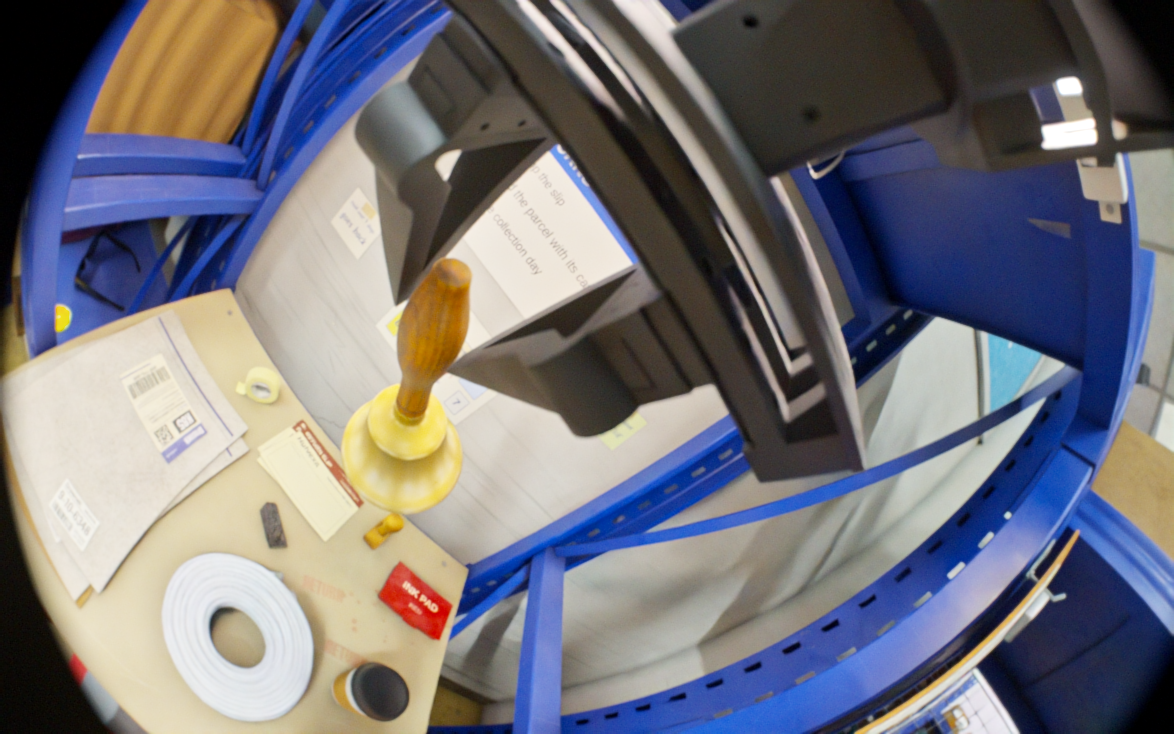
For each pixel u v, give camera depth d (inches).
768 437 2.59
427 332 3.92
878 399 23.43
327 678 8.00
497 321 19.24
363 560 14.44
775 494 25.42
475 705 36.80
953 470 28.26
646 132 2.38
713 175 17.35
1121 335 2.40
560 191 17.06
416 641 13.74
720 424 18.87
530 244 17.91
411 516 23.54
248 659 5.33
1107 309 2.74
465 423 21.20
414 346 4.05
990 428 8.70
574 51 2.07
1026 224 5.64
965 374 23.85
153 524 4.34
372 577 14.25
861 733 3.53
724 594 29.58
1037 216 5.01
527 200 17.06
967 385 24.35
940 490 28.02
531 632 14.36
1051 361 23.32
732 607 30.67
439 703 32.47
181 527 5.71
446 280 3.60
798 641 12.48
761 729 5.75
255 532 9.41
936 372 23.29
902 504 28.59
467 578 20.62
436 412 6.76
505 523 24.19
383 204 2.65
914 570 10.33
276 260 15.96
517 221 17.41
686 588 28.54
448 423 8.62
